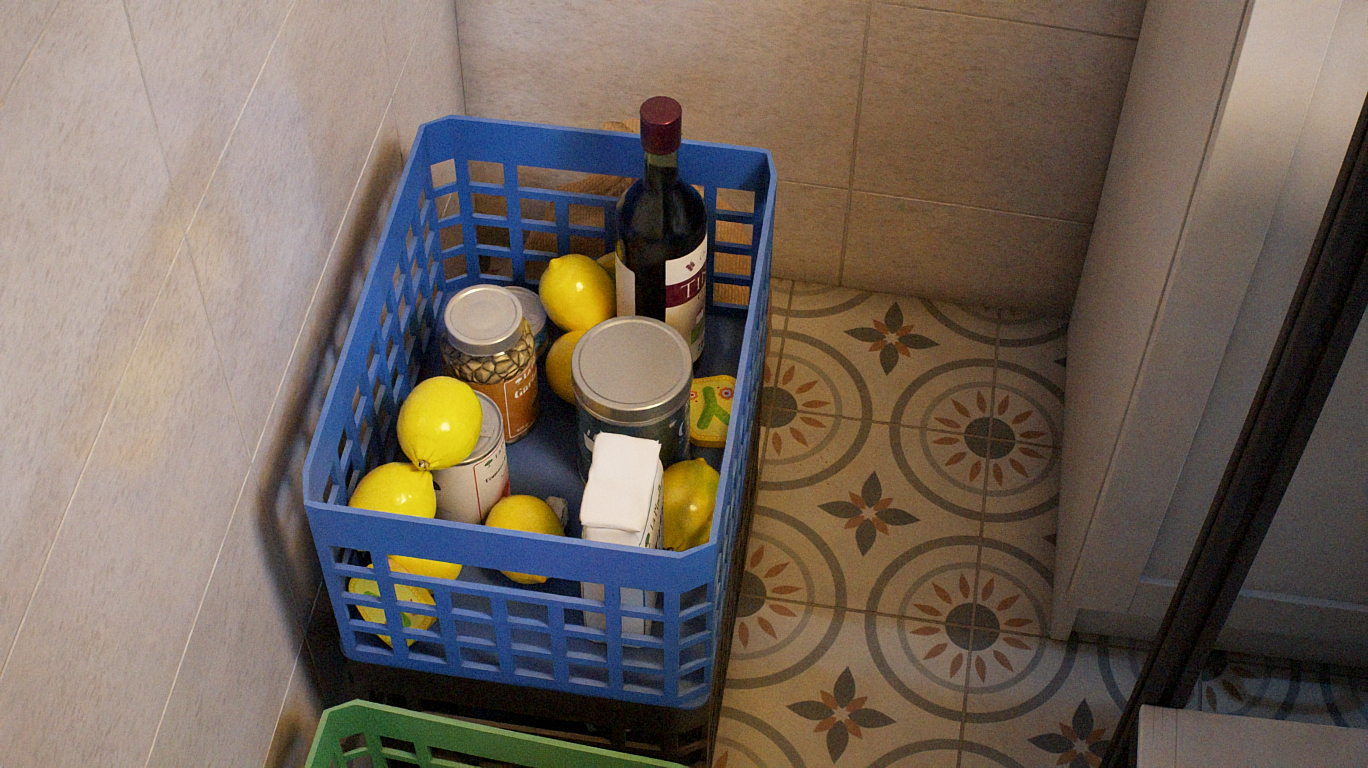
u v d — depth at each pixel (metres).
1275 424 1.136
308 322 1.448
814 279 1.990
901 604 1.753
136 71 1.034
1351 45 1.104
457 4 1.761
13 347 0.928
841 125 1.805
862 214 1.899
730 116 1.821
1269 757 1.398
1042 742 1.663
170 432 1.178
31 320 0.945
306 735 1.596
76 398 1.019
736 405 1.345
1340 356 1.075
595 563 1.287
